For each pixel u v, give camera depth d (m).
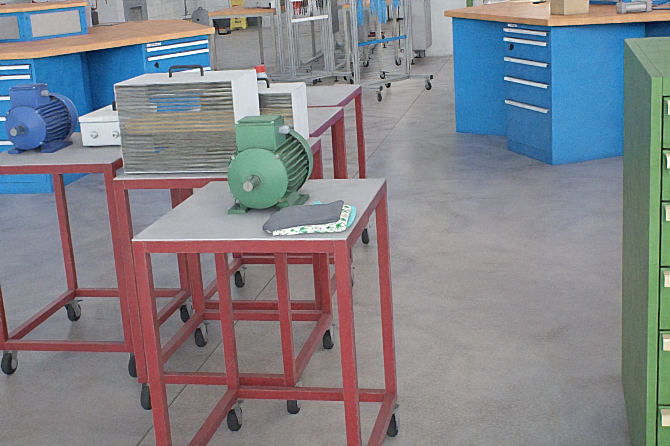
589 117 6.243
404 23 9.780
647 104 2.147
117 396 3.340
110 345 3.442
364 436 2.955
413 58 11.907
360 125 4.722
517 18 6.311
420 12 11.758
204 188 2.807
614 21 5.897
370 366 3.444
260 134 2.440
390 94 9.643
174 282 4.477
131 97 2.980
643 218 2.268
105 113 3.566
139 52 6.796
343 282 2.267
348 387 2.333
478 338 3.623
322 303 3.583
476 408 3.084
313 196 2.633
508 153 6.674
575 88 6.167
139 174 3.048
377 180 2.764
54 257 4.985
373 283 4.287
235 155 2.453
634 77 2.476
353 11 9.177
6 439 3.087
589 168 6.100
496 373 3.322
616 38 6.179
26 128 3.450
